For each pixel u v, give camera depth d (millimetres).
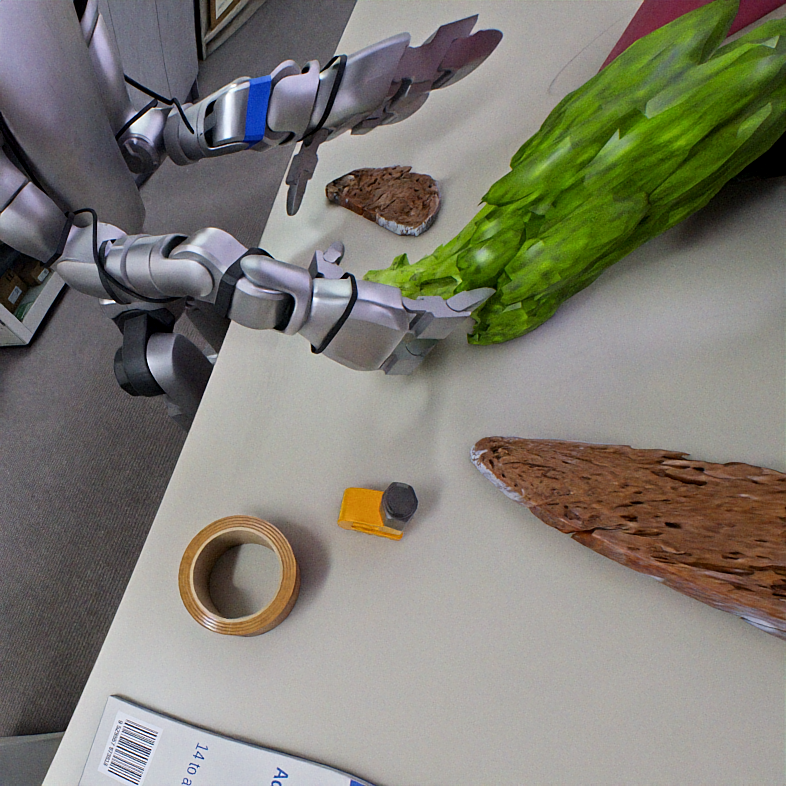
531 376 304
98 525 1394
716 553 231
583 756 229
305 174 423
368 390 380
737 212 303
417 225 396
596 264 261
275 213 535
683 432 262
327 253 303
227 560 394
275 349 450
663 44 235
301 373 424
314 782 267
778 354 266
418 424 341
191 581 354
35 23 296
